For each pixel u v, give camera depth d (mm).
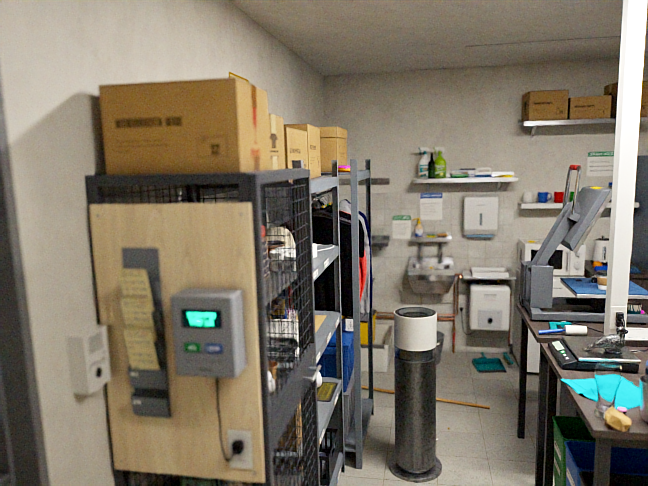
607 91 4332
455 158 4758
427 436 3027
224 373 1376
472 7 2777
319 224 3279
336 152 3047
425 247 4931
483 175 4542
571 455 2249
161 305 1476
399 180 4882
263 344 1460
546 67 4498
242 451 1482
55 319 1369
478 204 4652
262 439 1495
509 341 4790
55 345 1370
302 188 2010
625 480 2103
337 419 3242
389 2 2649
